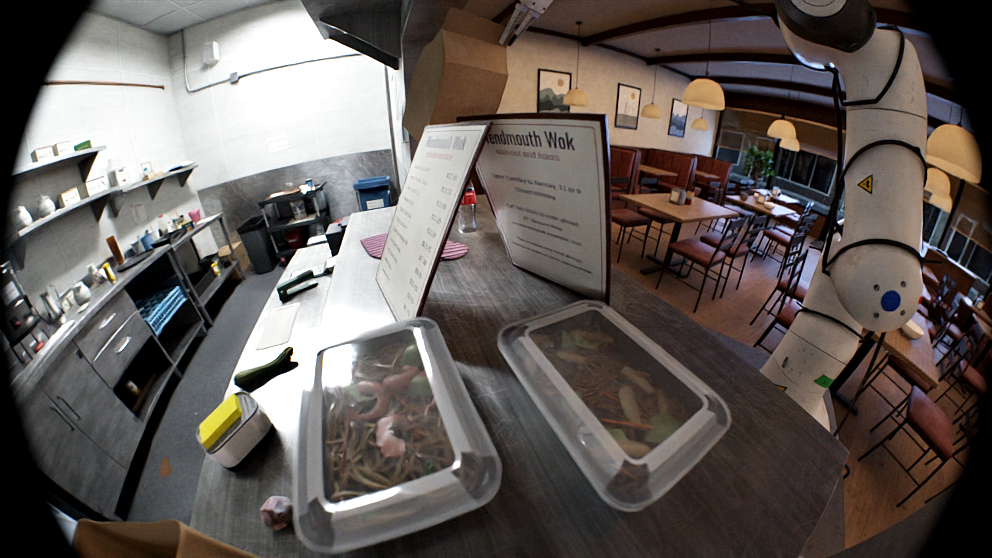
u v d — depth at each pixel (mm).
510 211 420
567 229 361
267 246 2718
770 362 336
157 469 777
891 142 109
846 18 83
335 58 2333
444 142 356
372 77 2618
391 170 3283
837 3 79
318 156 2829
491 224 763
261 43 1869
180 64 1485
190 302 1631
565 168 286
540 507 193
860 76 117
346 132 2830
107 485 431
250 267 2918
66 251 610
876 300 142
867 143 140
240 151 2367
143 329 1043
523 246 472
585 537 169
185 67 1530
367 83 2633
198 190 2297
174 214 1898
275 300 815
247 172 2522
